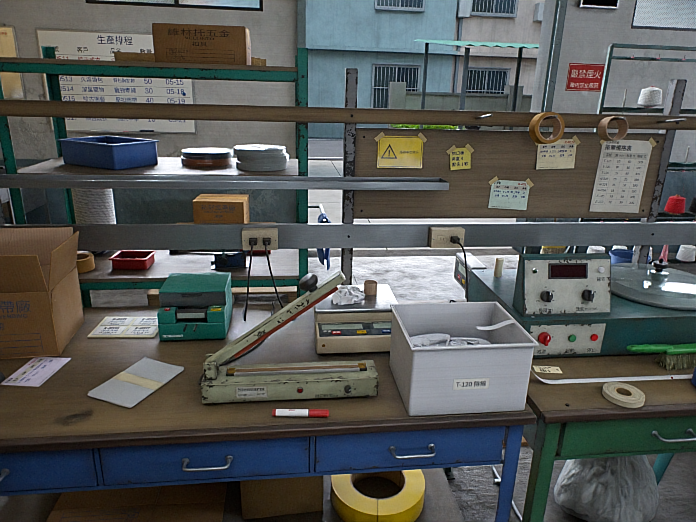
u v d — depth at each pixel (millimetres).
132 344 1561
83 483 1189
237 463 1222
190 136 4508
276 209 4806
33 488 1177
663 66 4818
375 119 1734
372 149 1785
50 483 1178
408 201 1860
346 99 1722
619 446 1349
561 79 4742
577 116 1815
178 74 1676
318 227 1830
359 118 1727
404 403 1290
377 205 1851
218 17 4239
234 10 4237
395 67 16860
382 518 1660
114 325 1668
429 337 1440
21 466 1155
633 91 4860
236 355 1277
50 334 1456
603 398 1351
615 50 4717
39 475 1168
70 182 1599
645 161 1921
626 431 1336
